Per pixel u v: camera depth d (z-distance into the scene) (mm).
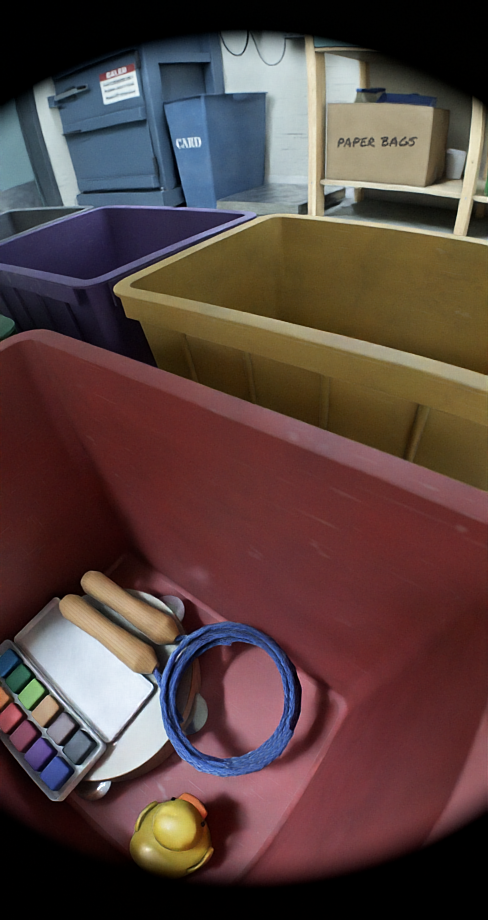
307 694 378
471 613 170
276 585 306
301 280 569
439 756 115
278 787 321
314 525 225
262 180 2123
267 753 290
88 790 305
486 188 1187
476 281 428
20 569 386
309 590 277
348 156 1394
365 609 247
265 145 2062
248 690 386
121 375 257
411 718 169
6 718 322
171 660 343
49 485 385
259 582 322
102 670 364
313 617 300
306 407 336
